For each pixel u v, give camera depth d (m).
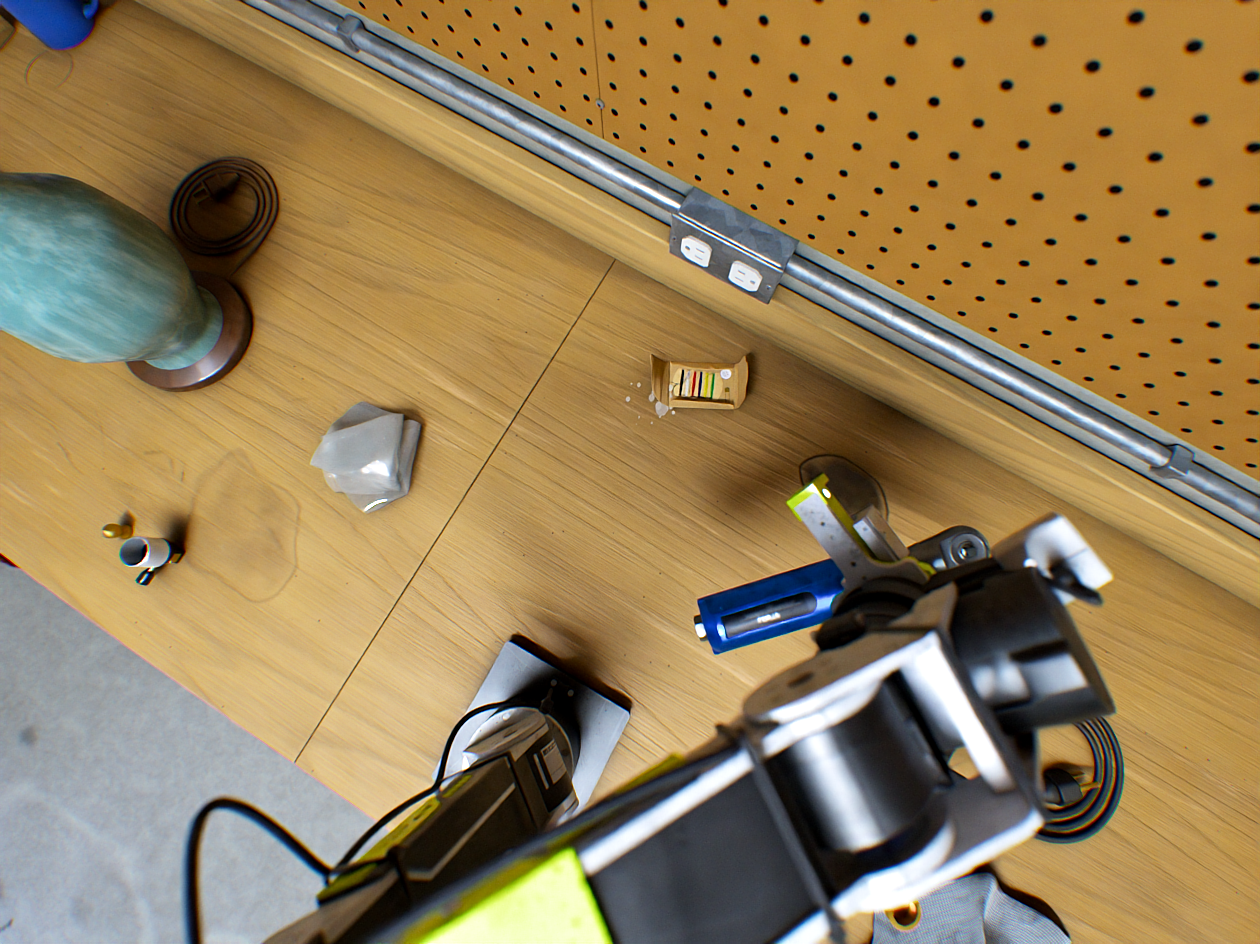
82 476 0.653
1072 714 0.234
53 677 1.478
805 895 0.203
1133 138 0.281
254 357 0.679
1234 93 0.242
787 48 0.337
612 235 0.651
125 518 0.643
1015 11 0.261
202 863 1.394
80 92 0.752
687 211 0.518
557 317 0.686
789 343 0.653
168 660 0.614
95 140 0.737
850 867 0.216
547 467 0.651
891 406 0.657
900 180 0.376
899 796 0.209
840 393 0.666
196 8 0.700
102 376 0.676
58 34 0.742
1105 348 0.409
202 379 0.657
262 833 1.406
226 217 0.714
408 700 0.605
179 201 0.715
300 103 0.745
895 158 0.363
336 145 0.733
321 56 0.653
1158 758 0.589
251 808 0.258
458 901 0.186
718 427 0.659
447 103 0.641
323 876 0.293
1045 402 0.507
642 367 0.673
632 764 0.591
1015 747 0.252
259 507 0.645
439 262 0.701
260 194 0.716
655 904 0.193
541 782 0.443
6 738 1.449
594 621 0.619
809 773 0.214
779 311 0.604
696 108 0.415
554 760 0.458
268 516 0.643
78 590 0.629
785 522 0.638
